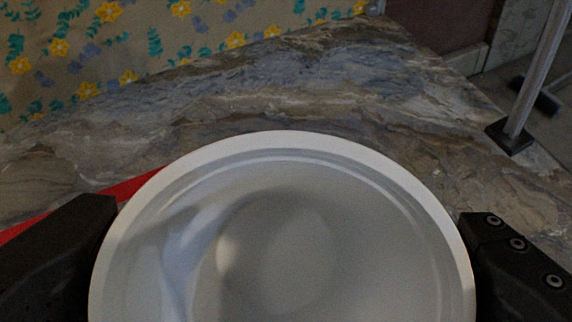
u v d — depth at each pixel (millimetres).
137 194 82
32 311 74
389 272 120
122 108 657
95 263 82
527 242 89
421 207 84
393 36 785
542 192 551
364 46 761
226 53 745
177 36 684
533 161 588
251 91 678
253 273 169
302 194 150
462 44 1853
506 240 90
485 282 84
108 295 85
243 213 168
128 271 92
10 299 68
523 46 2073
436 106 660
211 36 716
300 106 656
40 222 88
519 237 91
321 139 83
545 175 570
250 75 704
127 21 620
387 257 120
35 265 75
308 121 636
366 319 129
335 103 661
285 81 694
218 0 673
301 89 681
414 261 103
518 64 2092
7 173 573
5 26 519
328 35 782
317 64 724
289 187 140
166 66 713
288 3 742
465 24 1762
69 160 589
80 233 86
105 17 597
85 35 599
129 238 86
